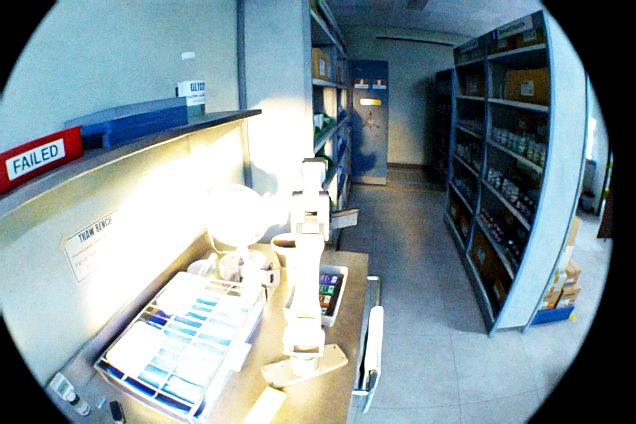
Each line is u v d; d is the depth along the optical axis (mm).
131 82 649
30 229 383
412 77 4841
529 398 914
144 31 640
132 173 715
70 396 342
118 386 484
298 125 1334
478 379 1212
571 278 1325
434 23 3818
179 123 580
